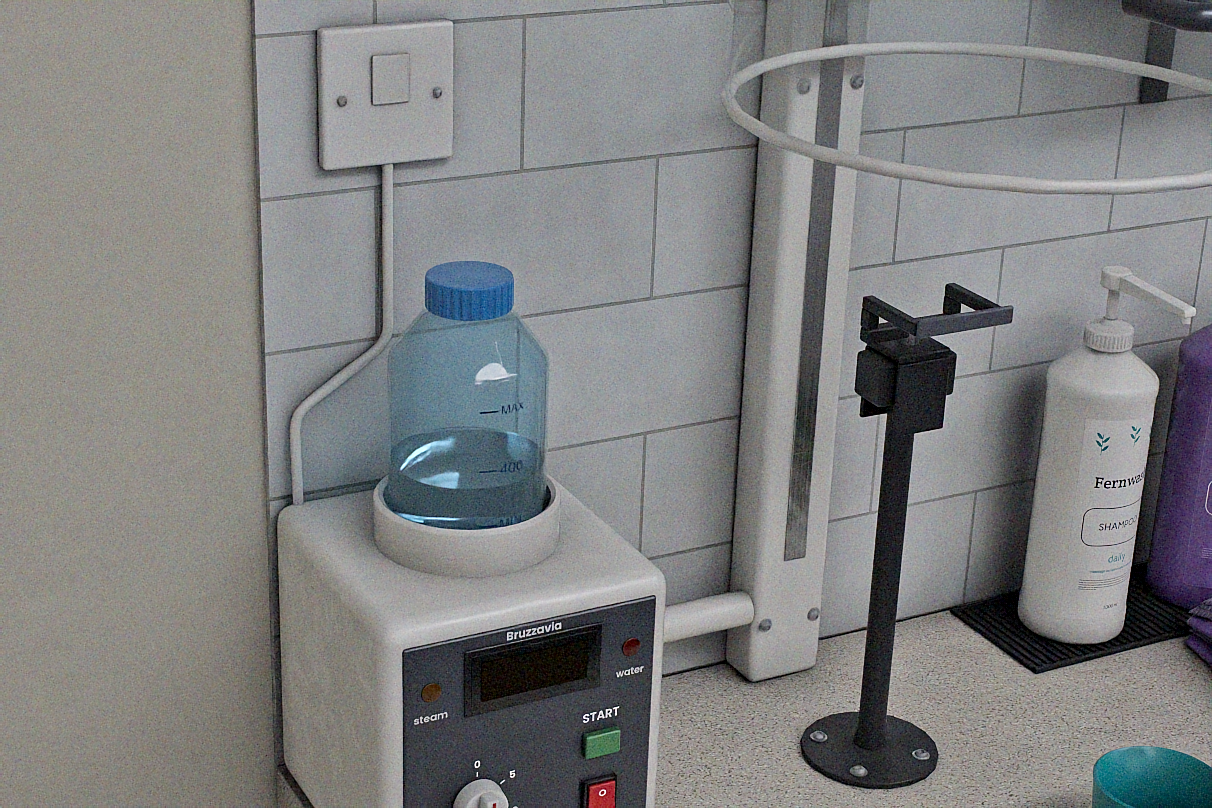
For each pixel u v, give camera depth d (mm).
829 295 1432
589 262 1381
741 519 1502
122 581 1314
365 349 1326
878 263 1496
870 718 1431
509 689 1227
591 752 1271
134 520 1302
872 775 1415
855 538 1581
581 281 1384
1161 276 1633
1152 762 1356
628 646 1259
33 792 1338
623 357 1421
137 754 1364
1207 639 1586
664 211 1395
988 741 1469
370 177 1285
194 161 1237
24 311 1221
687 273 1421
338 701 1268
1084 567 1568
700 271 1426
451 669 1206
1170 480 1637
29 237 1206
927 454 1584
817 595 1526
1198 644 1592
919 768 1425
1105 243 1592
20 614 1289
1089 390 1518
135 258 1241
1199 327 1673
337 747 1284
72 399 1254
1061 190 1066
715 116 1387
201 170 1241
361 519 1311
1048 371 1554
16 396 1237
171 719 1366
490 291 1210
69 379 1249
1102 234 1588
